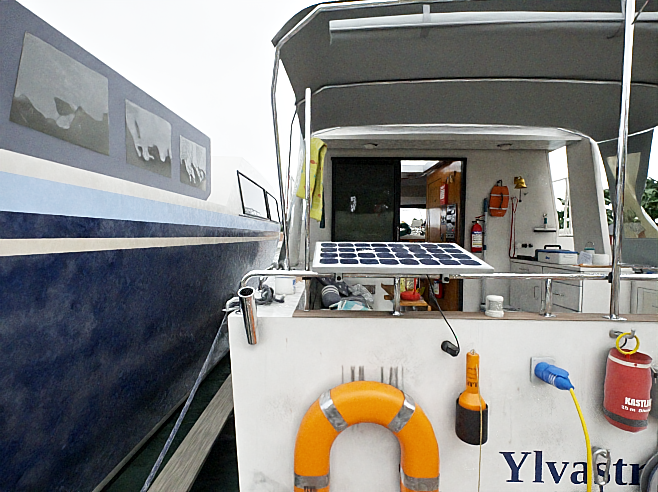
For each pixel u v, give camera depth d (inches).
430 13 56.35
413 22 51.04
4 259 43.21
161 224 79.21
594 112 106.18
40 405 52.60
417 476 43.60
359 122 118.36
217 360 147.98
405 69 80.13
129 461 87.39
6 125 47.96
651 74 82.99
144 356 80.81
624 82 46.67
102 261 60.85
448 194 162.58
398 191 143.11
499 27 51.22
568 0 54.31
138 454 92.16
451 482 48.46
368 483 48.54
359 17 56.64
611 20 50.61
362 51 69.27
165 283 84.51
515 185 144.07
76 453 63.48
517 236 144.96
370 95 95.62
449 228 159.46
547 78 87.40
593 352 47.55
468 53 72.27
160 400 95.62
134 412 82.00
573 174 134.28
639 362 43.04
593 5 55.66
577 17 50.63
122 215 65.23
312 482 43.70
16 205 44.27
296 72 68.05
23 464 51.66
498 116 113.36
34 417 51.92
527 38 66.20
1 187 42.35
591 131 119.84
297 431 48.29
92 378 63.49
